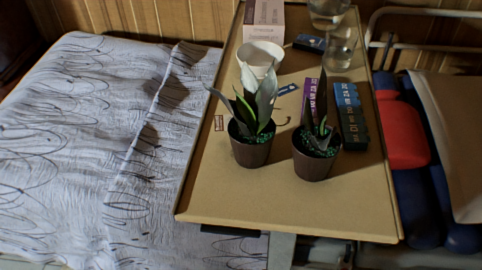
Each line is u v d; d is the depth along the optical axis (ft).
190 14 5.009
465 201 3.114
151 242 3.336
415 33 4.810
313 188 2.182
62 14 5.252
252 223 2.019
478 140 3.390
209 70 4.591
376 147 2.420
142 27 5.243
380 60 5.153
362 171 2.275
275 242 2.271
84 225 3.399
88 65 4.452
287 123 2.587
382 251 3.299
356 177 2.241
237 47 3.305
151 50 4.520
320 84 1.954
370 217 2.039
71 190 3.271
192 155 2.342
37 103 4.023
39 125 3.729
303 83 2.920
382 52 5.062
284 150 2.402
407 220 3.250
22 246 3.812
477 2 4.438
